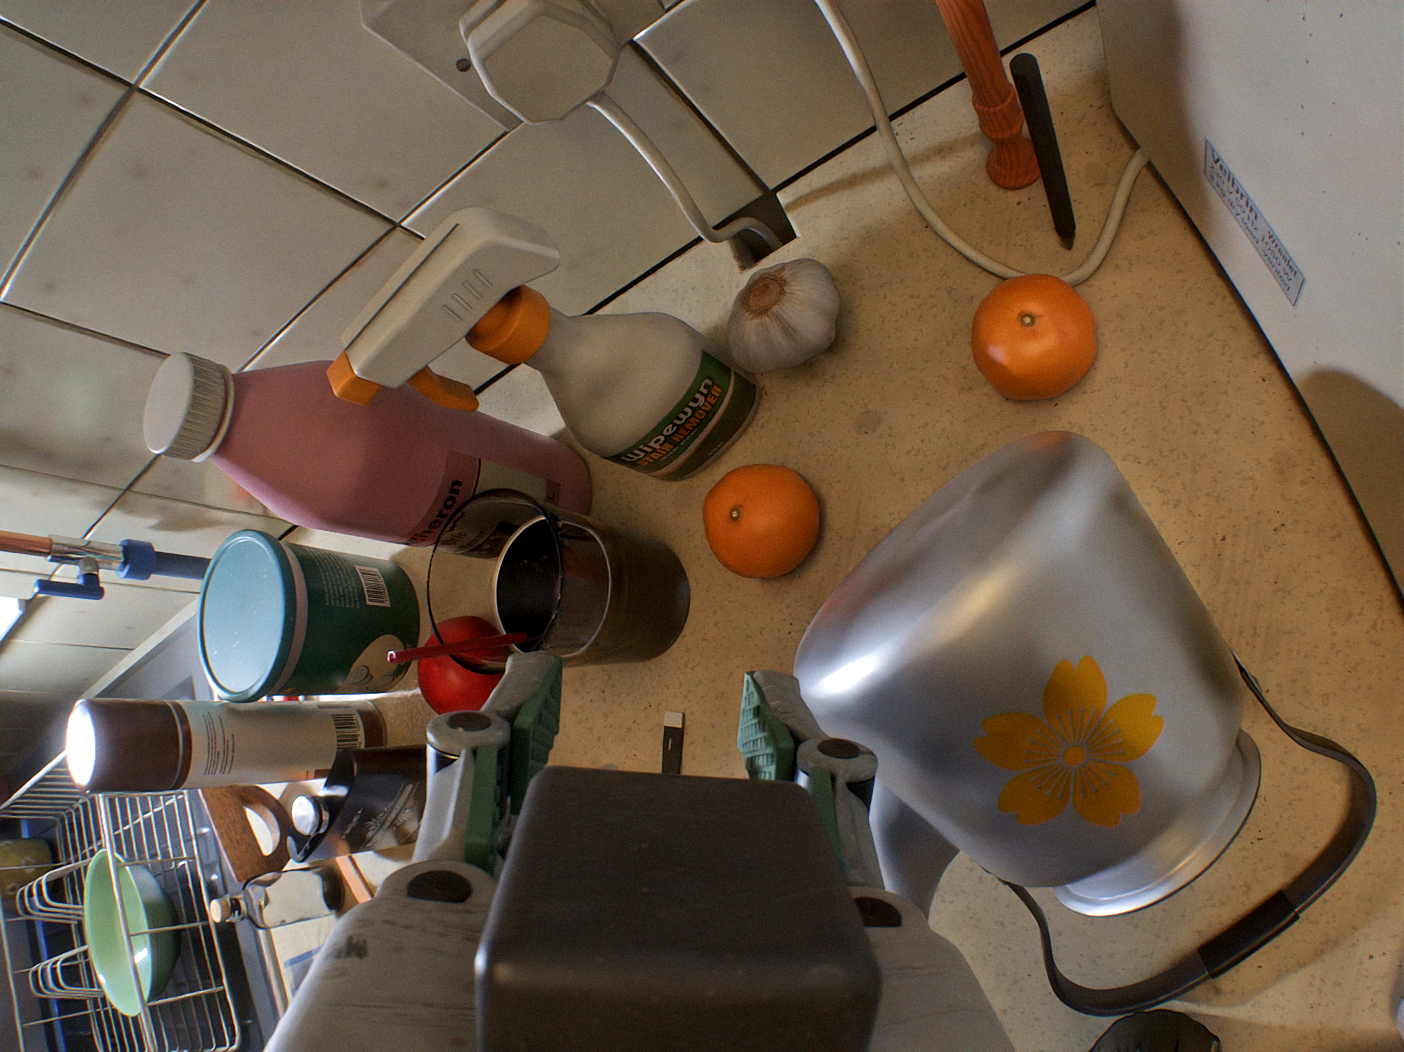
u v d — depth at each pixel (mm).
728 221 514
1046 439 278
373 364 302
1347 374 255
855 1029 59
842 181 468
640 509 500
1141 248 380
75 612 661
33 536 507
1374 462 264
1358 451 276
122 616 702
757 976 58
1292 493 331
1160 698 240
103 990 698
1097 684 236
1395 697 295
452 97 354
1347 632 310
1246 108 227
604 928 61
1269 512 335
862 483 434
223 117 315
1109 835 245
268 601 472
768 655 445
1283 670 322
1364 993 277
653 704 474
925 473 418
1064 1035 339
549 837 74
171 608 724
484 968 57
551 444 500
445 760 147
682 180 457
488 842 116
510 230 300
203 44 280
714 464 480
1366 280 206
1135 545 249
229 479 571
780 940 62
